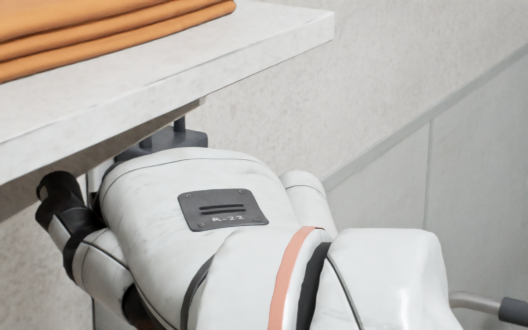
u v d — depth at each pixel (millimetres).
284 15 699
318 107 1411
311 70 1373
